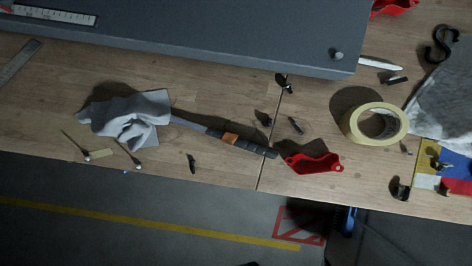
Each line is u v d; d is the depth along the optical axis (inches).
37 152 10.81
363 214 35.99
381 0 11.13
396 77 10.60
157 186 45.46
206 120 10.89
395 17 11.24
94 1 9.31
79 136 10.84
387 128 10.62
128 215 45.05
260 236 44.64
